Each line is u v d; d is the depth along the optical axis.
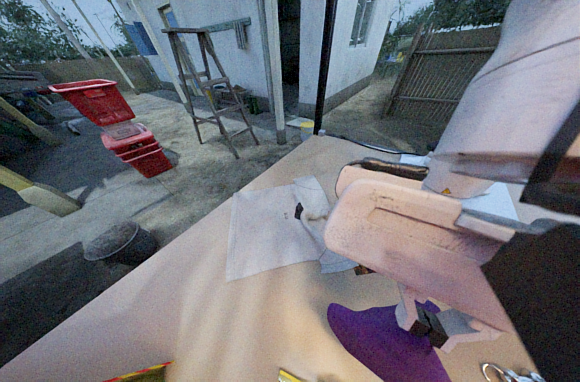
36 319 0.930
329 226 0.127
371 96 4.063
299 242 0.360
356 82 4.012
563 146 0.058
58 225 1.452
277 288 0.296
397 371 0.135
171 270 0.333
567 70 0.060
